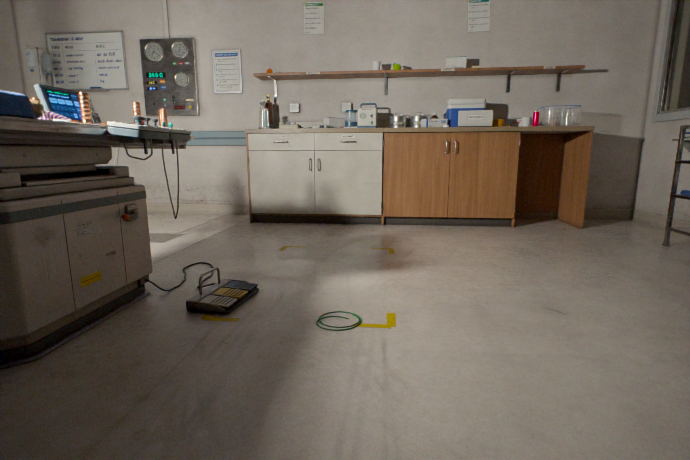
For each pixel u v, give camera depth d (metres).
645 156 4.160
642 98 4.147
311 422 1.109
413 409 1.164
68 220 1.561
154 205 4.937
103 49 4.647
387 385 1.284
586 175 3.793
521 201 4.439
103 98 4.764
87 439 1.046
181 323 1.755
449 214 3.997
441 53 4.276
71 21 4.639
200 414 1.145
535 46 4.167
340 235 3.603
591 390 1.254
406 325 1.728
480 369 1.377
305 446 1.019
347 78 4.425
